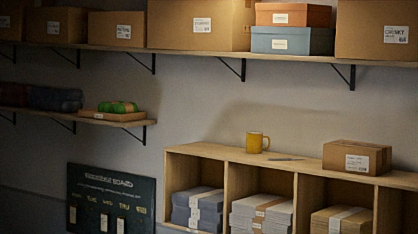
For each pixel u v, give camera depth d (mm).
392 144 2943
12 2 3923
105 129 3918
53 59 4136
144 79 3729
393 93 2928
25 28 3925
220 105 3449
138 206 3781
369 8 2681
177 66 3593
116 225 3886
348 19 2729
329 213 2884
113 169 3899
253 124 3342
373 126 2988
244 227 3060
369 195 2996
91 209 3992
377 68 2963
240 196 3193
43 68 4192
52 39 3742
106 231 3894
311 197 3000
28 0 3929
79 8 3717
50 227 4233
